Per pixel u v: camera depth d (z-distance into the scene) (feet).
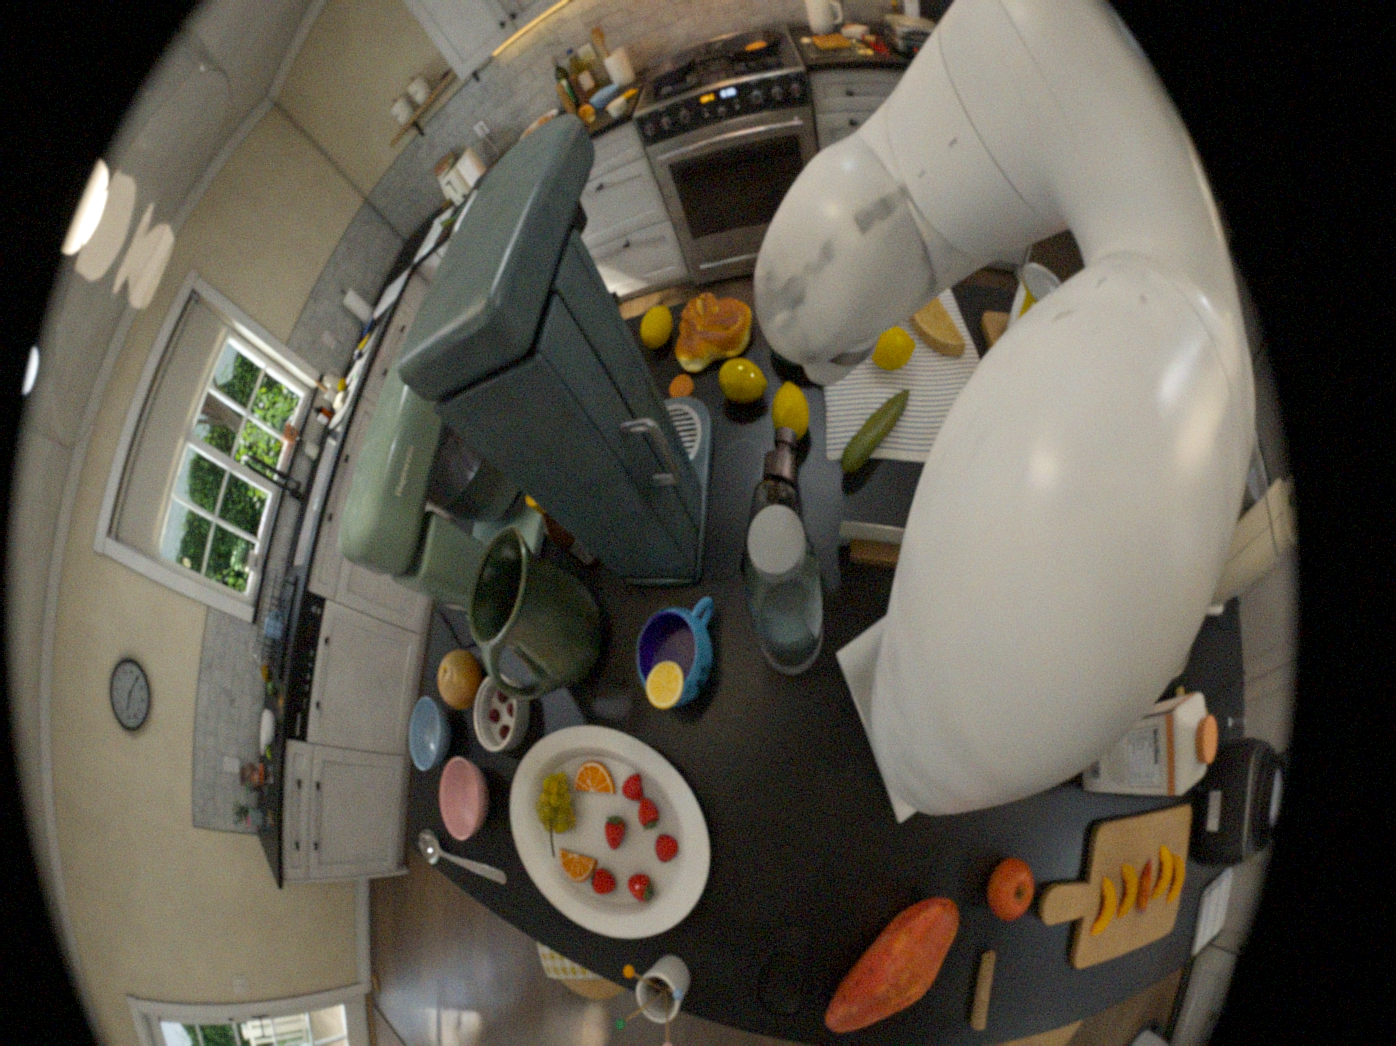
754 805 1.591
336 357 6.107
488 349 0.713
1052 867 0.932
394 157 5.115
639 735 1.877
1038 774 0.187
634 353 1.176
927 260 0.391
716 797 1.665
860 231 0.391
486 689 2.218
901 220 0.364
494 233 0.706
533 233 0.694
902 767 0.497
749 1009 1.374
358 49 2.688
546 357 0.783
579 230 1.030
